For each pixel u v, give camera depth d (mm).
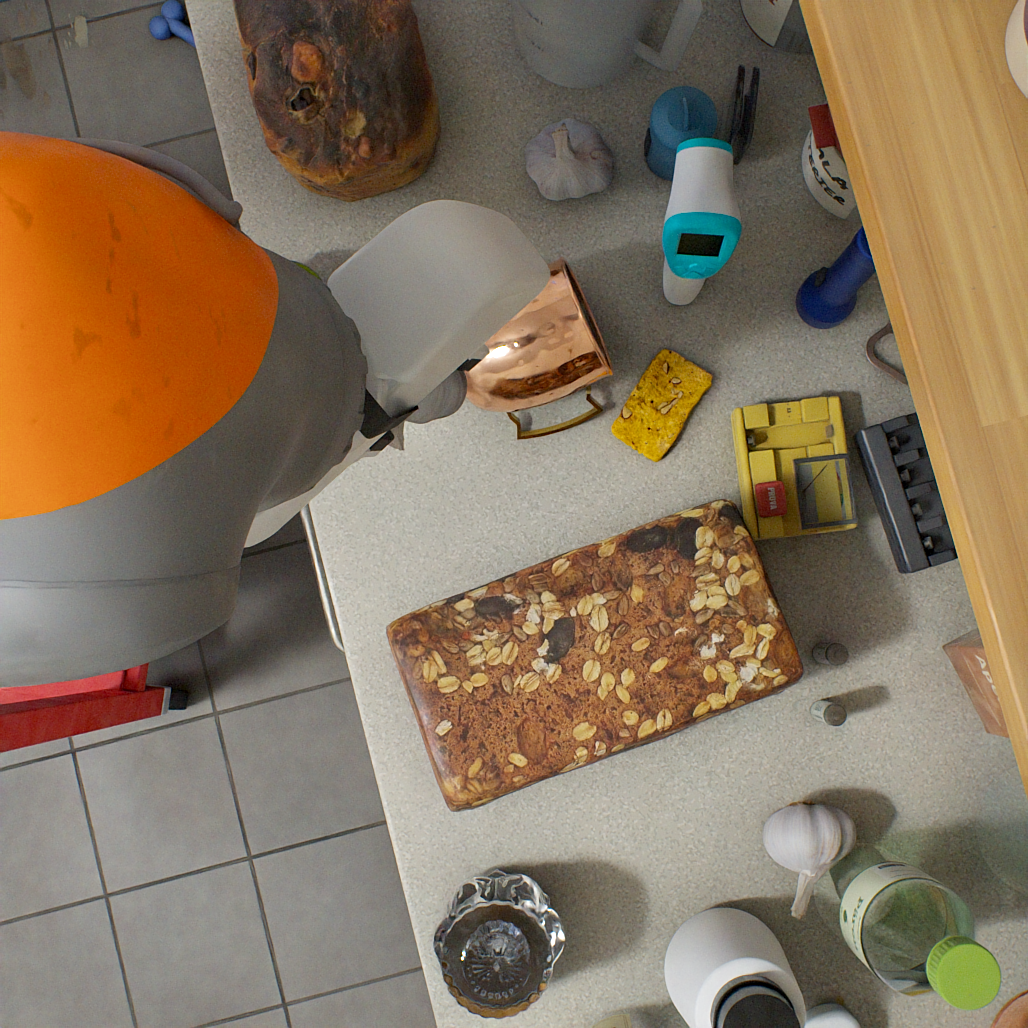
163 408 364
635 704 786
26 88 1875
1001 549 550
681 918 899
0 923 1778
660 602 799
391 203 941
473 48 950
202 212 399
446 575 918
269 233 939
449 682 785
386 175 899
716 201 794
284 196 941
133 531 374
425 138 886
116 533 371
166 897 1781
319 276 899
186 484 379
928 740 909
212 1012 1769
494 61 950
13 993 1770
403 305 535
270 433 408
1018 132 565
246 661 1808
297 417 437
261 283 417
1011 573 549
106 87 1876
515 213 940
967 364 556
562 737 782
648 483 924
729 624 798
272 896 1781
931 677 913
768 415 904
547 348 845
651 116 874
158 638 391
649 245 938
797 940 898
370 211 940
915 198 562
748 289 936
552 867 902
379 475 924
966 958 677
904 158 564
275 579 1817
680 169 812
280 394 414
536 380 856
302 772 1795
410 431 927
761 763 908
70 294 341
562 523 922
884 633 915
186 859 1785
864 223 579
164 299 362
